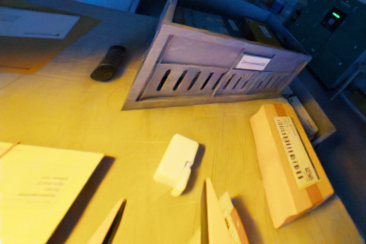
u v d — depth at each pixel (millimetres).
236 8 777
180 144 312
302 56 552
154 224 234
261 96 573
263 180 359
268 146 387
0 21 340
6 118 241
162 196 260
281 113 475
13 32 337
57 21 410
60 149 230
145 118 339
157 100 357
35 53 328
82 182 216
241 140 415
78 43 395
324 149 1451
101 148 268
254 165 380
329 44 2741
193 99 409
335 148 1543
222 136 396
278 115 460
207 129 391
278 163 347
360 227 1036
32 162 209
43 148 223
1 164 196
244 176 349
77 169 223
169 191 269
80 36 412
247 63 434
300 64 595
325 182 362
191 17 531
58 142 249
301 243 306
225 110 465
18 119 246
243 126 453
